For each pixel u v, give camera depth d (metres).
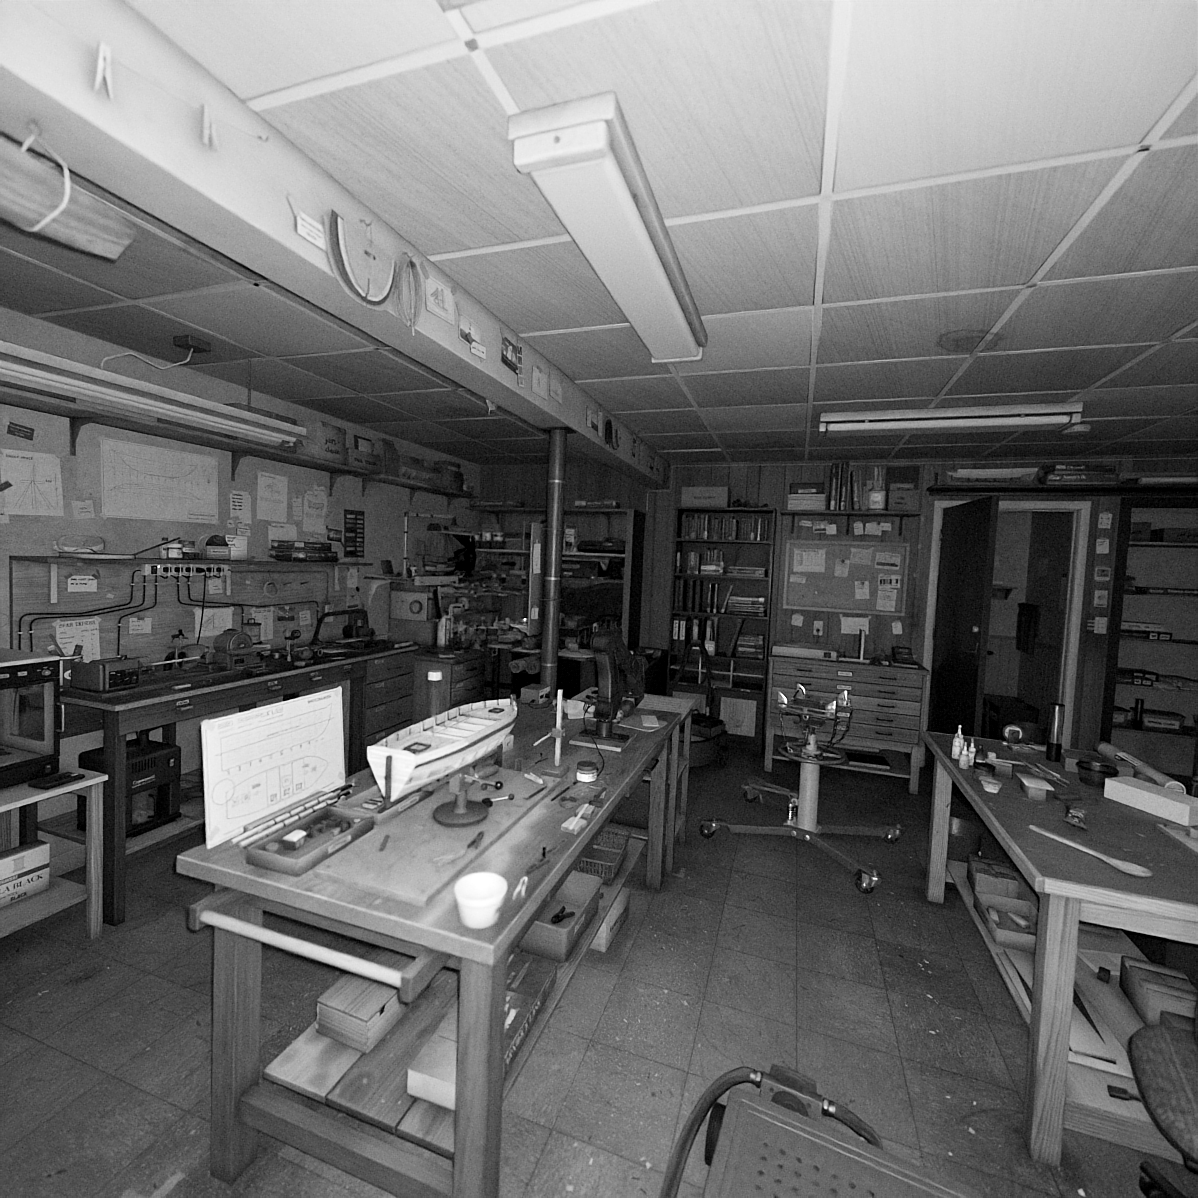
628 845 2.627
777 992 2.063
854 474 4.434
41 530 2.470
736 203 1.444
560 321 2.197
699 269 1.769
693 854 3.014
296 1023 1.841
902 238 1.564
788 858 3.017
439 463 4.888
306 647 3.571
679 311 1.871
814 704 3.254
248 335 2.492
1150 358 2.326
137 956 2.111
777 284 1.843
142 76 0.990
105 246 1.057
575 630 4.975
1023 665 5.345
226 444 3.017
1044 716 4.846
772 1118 1.399
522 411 2.656
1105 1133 1.474
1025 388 2.747
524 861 1.339
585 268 1.792
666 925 2.414
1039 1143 1.510
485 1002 1.127
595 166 1.185
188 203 1.153
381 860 1.284
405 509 4.712
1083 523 4.164
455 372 2.133
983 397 2.908
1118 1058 1.615
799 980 2.128
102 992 1.939
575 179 1.227
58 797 2.584
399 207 1.522
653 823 2.666
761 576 4.632
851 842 3.228
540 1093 1.636
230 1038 1.357
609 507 4.963
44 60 0.884
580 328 2.277
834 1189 1.252
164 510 2.934
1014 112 1.131
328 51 1.060
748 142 1.237
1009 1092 1.710
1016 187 1.344
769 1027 1.905
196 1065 1.682
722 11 0.950
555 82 1.103
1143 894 1.397
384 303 1.587
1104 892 1.404
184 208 1.171
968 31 0.968
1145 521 4.681
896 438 3.861
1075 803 1.948
